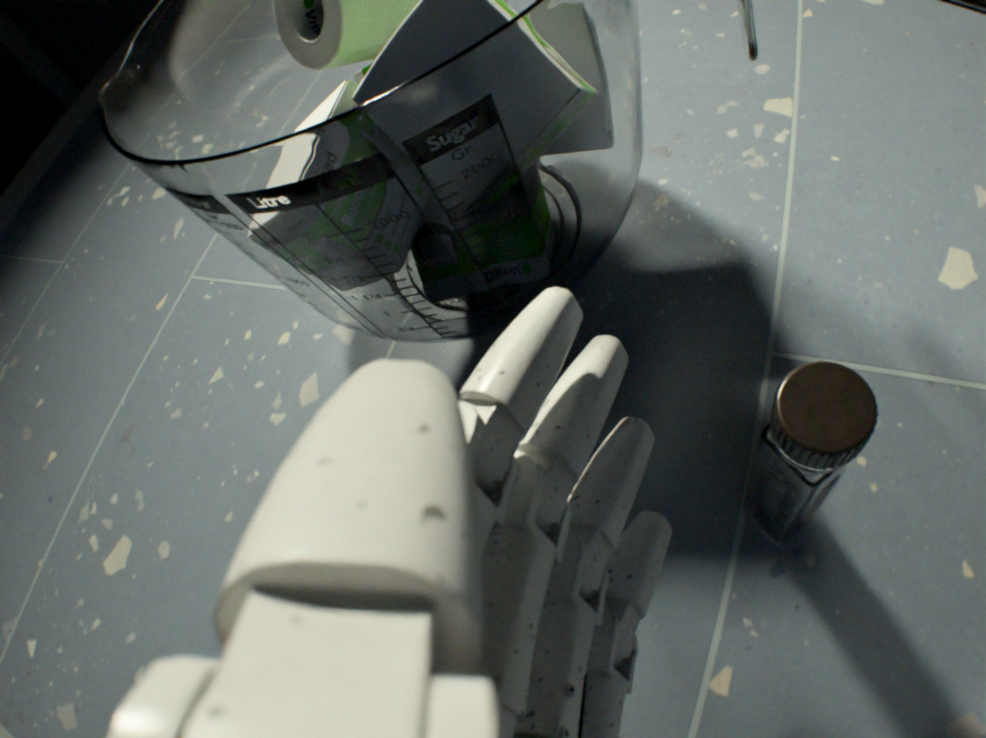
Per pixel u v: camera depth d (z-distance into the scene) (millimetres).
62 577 282
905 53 273
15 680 261
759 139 275
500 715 84
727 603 190
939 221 226
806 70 287
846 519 189
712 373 229
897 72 269
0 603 287
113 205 438
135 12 1199
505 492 99
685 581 197
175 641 245
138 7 1181
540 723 96
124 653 250
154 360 334
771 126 276
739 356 229
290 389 291
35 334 393
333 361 290
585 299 263
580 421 119
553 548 107
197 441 294
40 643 267
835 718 163
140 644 249
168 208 406
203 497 277
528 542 103
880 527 184
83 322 377
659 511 211
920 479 186
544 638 108
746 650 181
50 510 307
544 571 104
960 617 163
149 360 336
